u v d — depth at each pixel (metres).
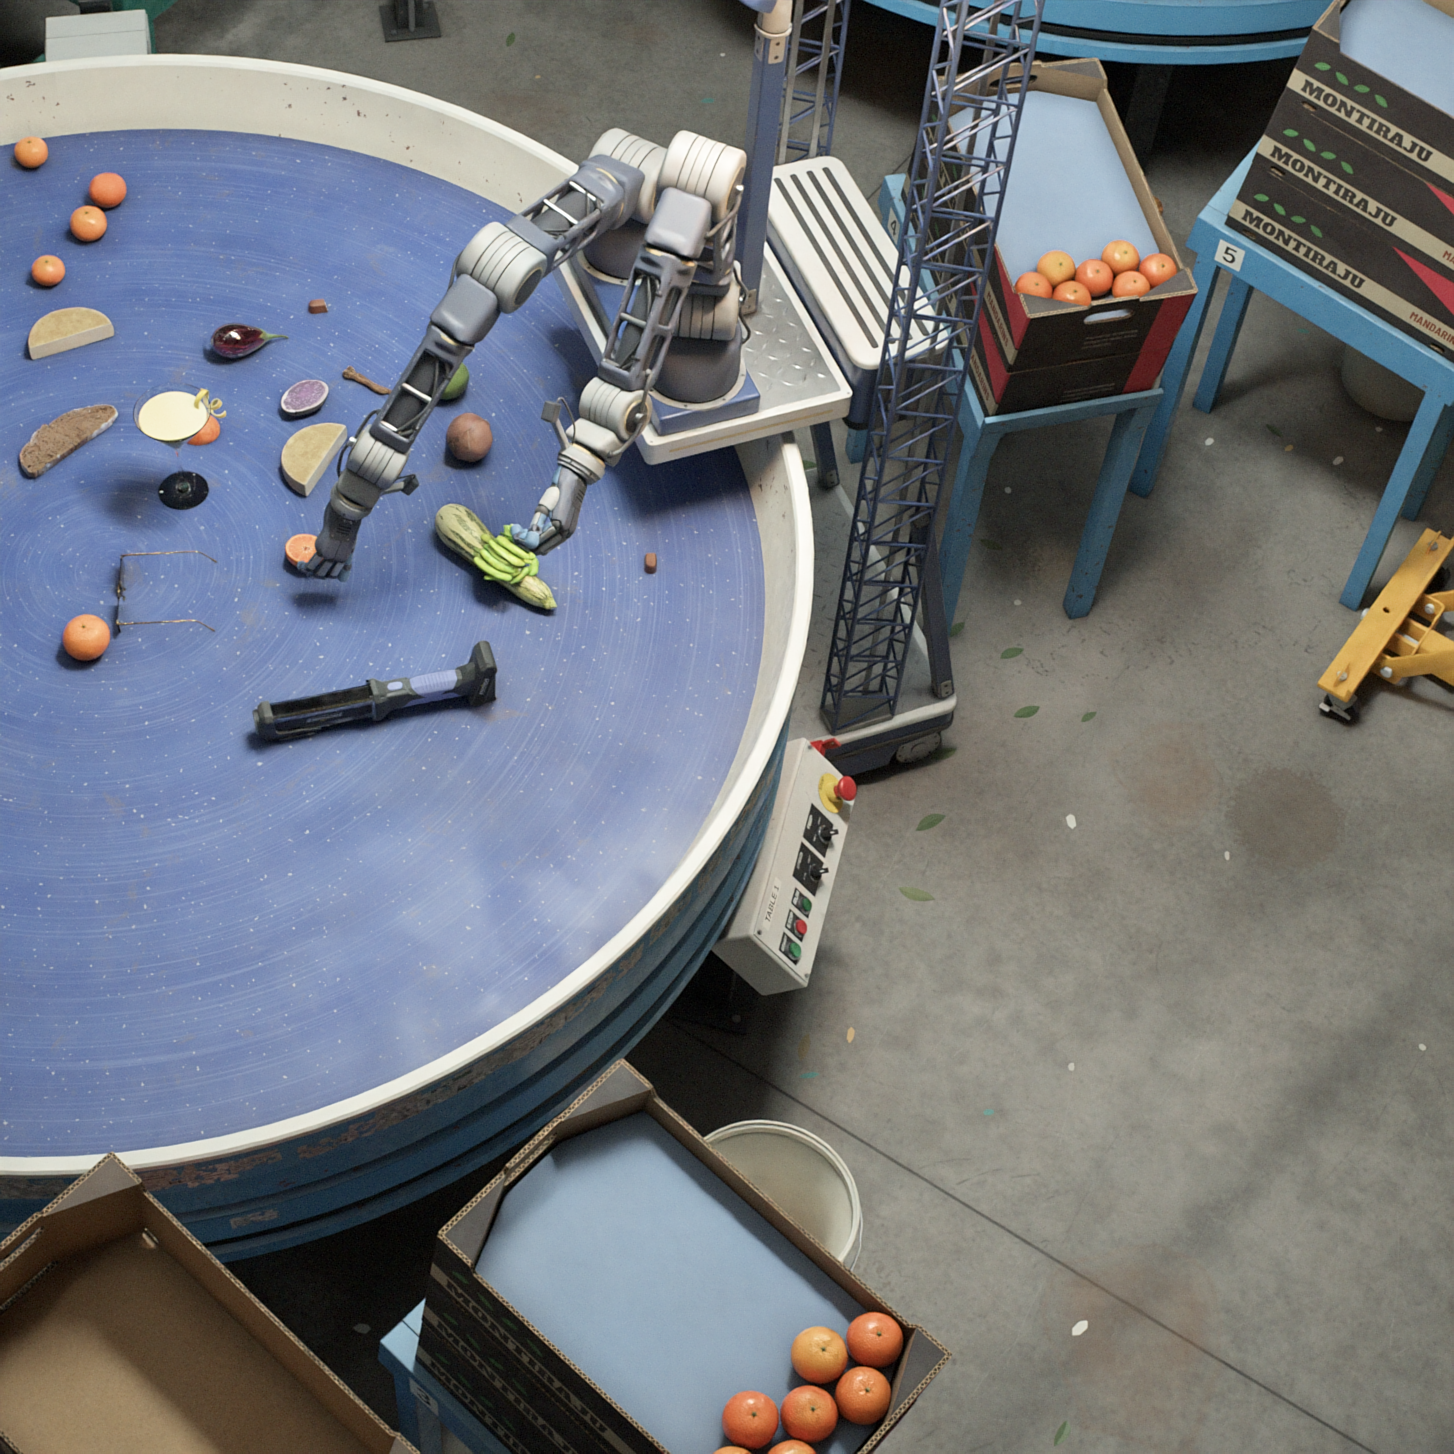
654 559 3.804
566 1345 2.742
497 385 4.013
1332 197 4.263
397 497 3.864
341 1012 3.339
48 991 3.325
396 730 3.610
